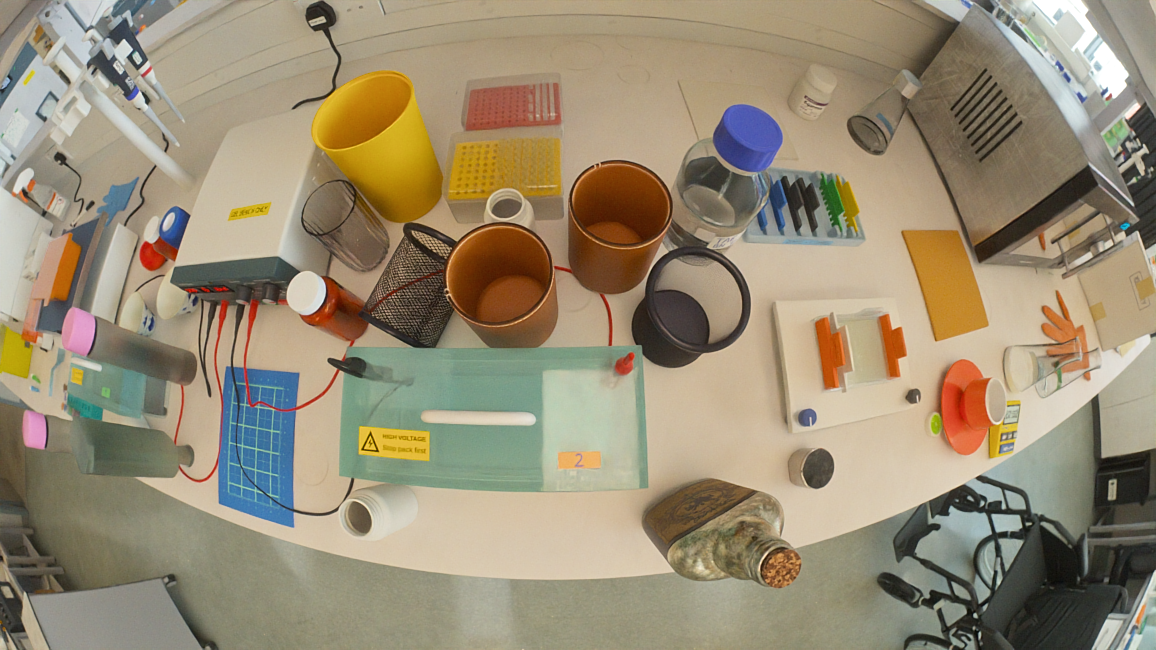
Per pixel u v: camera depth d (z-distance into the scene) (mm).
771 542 161
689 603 997
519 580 1039
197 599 877
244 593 934
